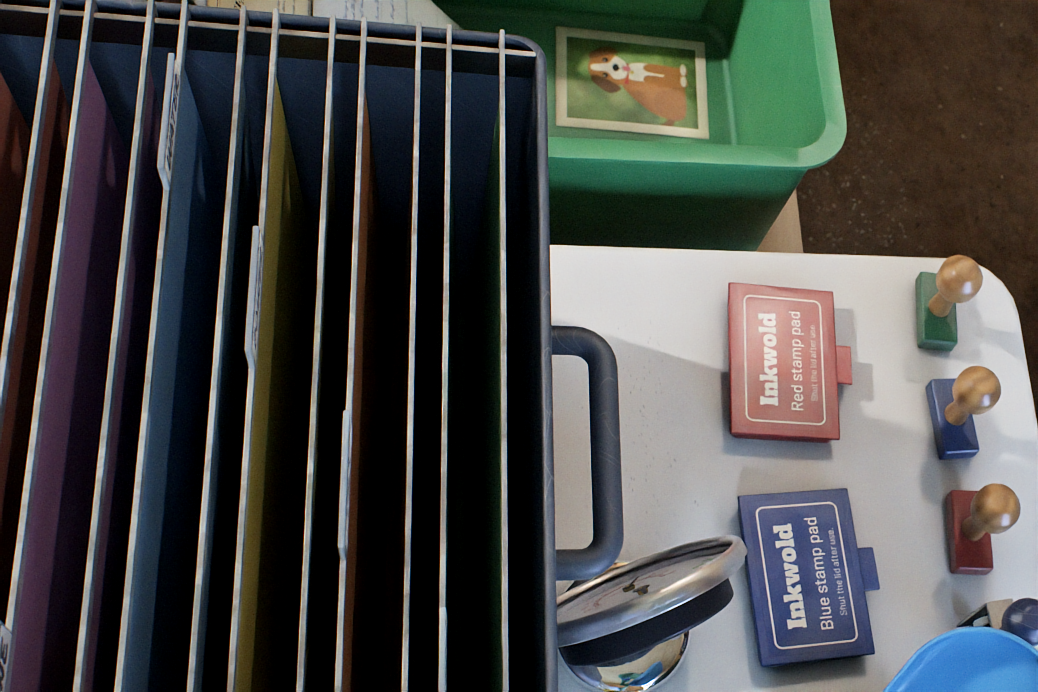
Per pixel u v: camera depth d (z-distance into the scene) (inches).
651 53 48.41
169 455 23.23
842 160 75.81
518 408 28.23
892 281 39.06
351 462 22.82
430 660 31.47
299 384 28.04
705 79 48.65
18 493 22.32
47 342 21.57
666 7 48.47
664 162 37.57
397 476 31.98
